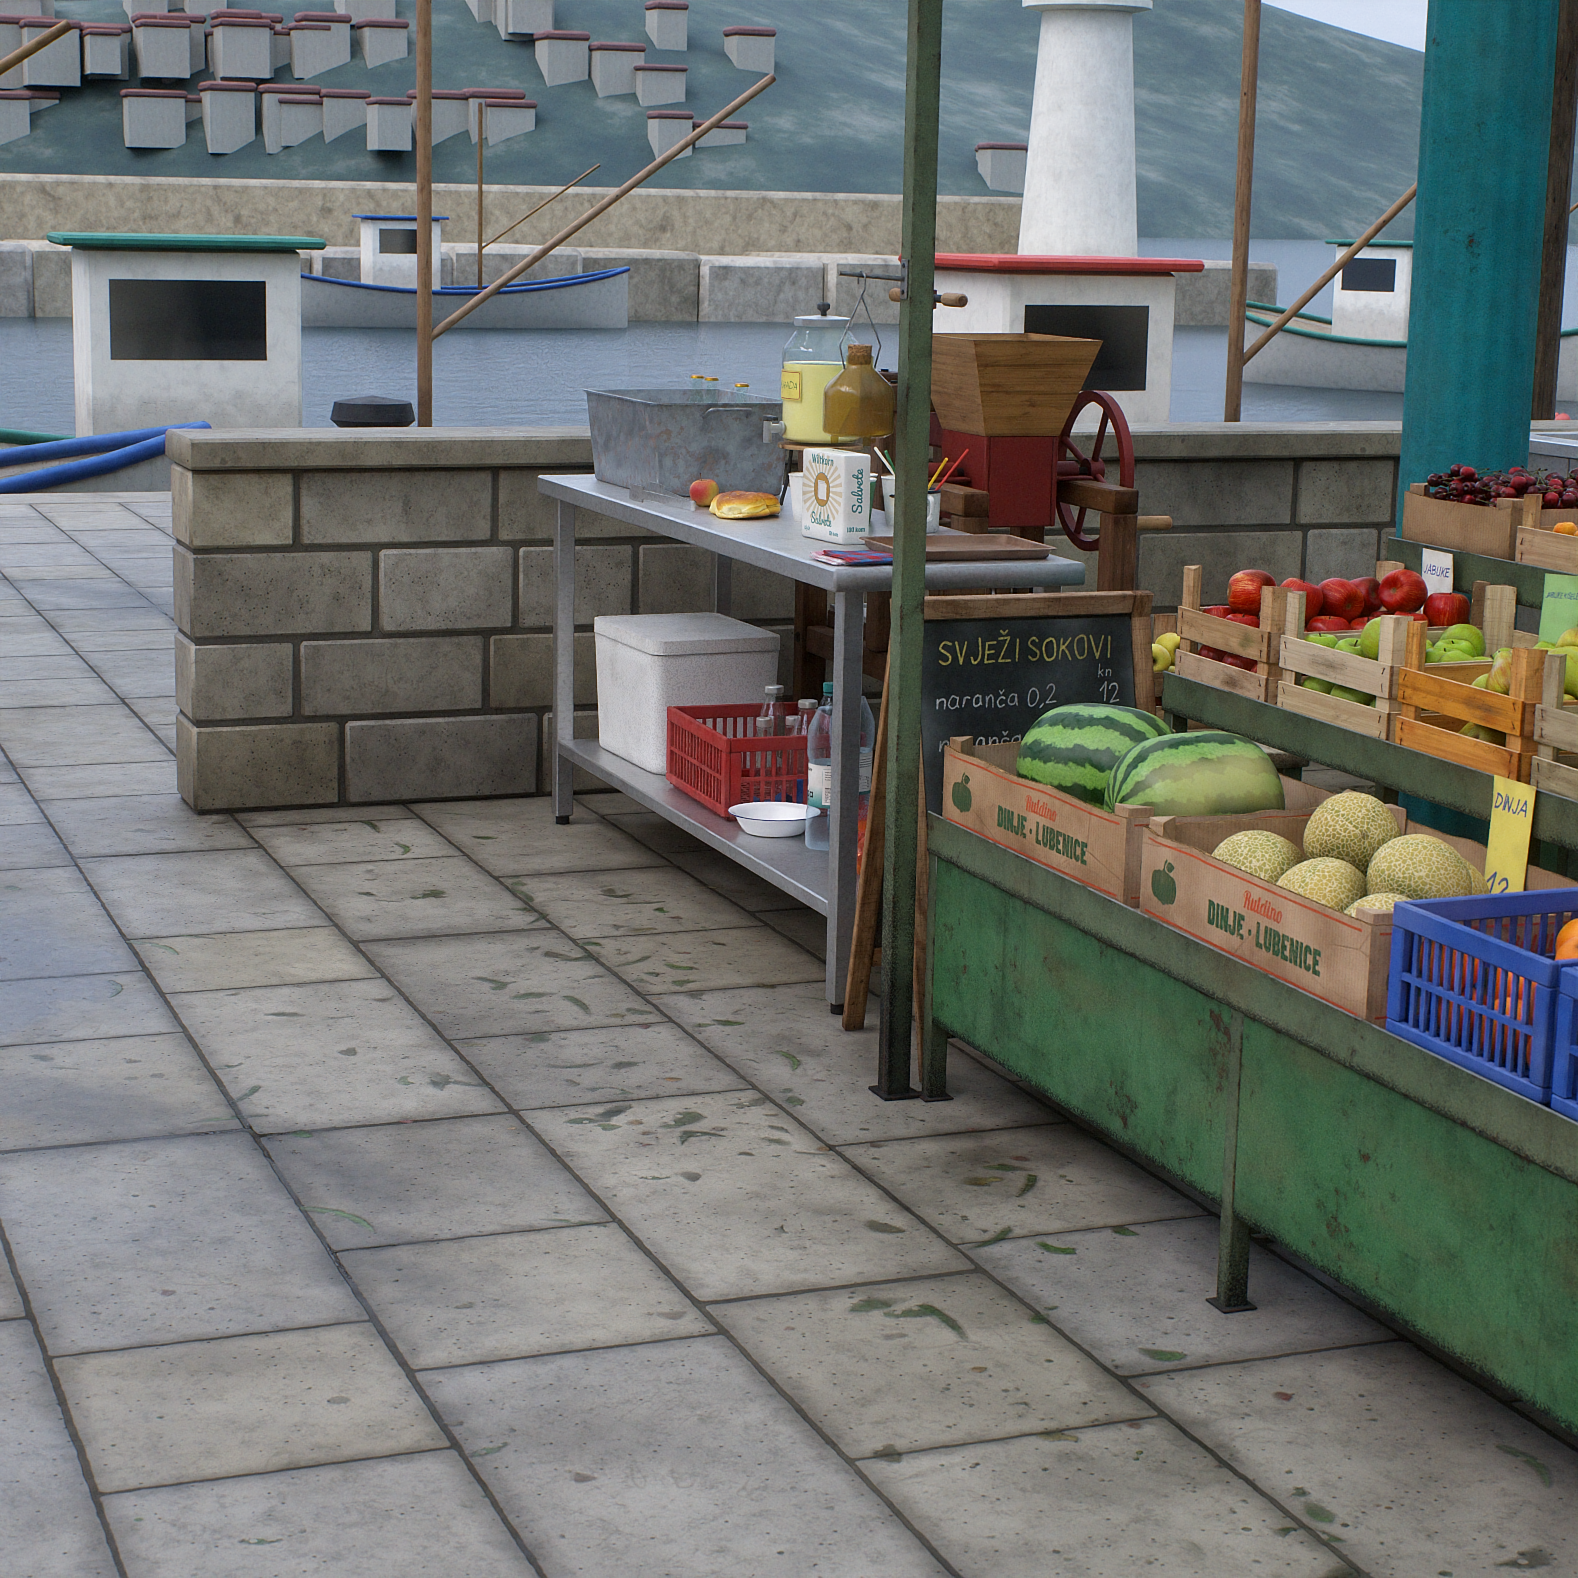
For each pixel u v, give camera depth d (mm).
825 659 6800
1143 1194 4276
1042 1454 3369
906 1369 3608
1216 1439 3420
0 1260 3910
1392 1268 3452
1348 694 4280
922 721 4814
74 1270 3880
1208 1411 3500
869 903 5005
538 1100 4663
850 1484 3278
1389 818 3830
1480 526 4624
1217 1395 3549
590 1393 3514
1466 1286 3309
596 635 6563
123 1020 5065
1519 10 4834
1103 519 6071
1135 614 4954
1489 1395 3566
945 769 4589
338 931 5717
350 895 6016
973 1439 3406
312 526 6733
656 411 6117
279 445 6636
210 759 6750
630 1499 3228
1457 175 4904
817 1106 4664
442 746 6941
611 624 6466
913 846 4646
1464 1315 3316
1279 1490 3286
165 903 5914
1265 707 4451
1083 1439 3412
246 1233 4034
